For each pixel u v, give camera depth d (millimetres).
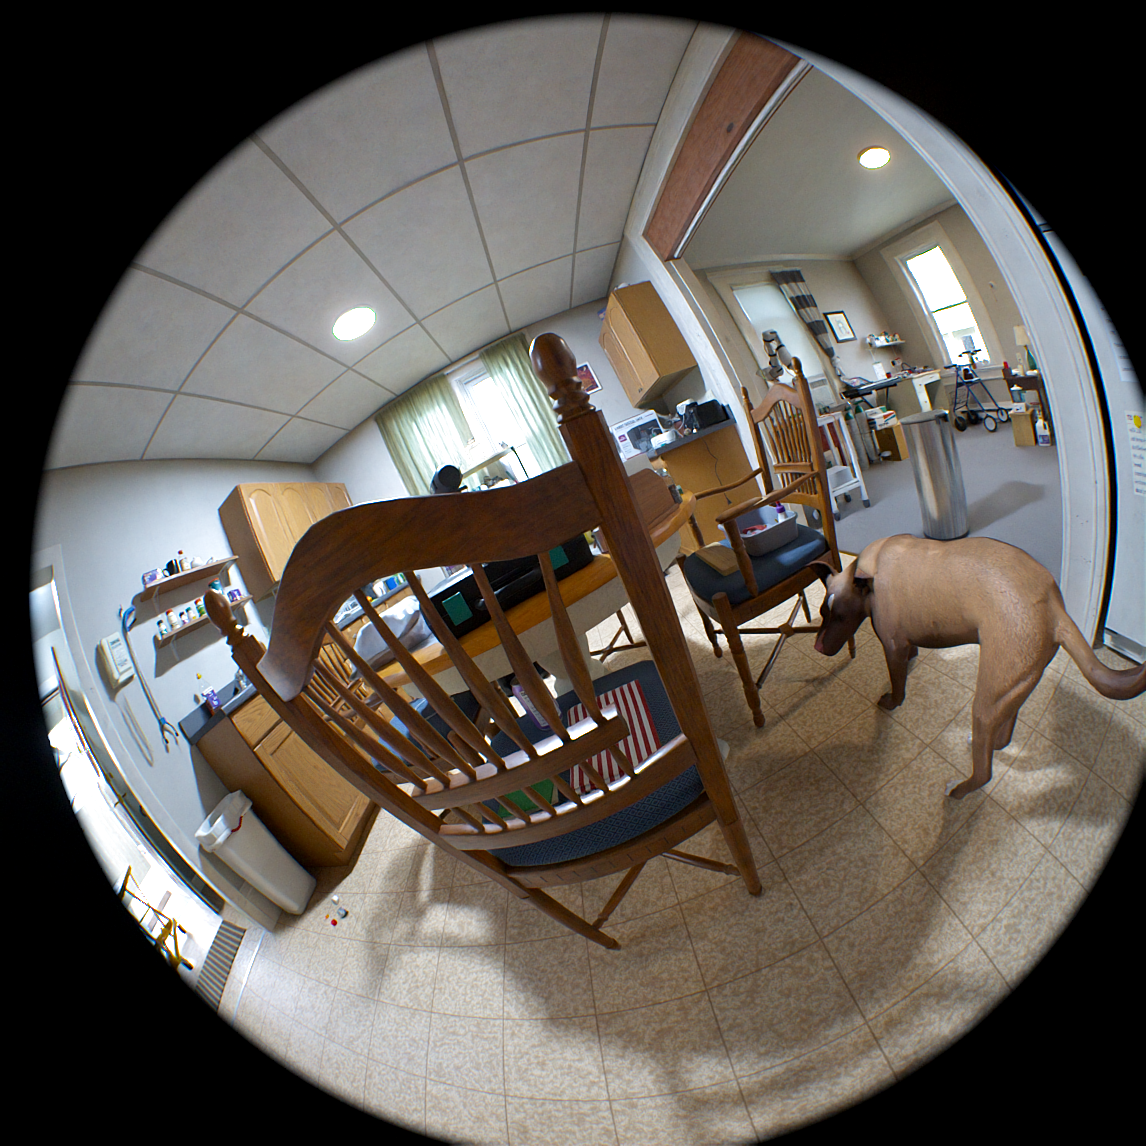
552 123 567
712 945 476
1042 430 1086
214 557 1344
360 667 250
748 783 868
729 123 455
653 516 672
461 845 380
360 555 213
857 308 2901
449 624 557
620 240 1810
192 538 1162
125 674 479
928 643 531
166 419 712
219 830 585
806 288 2750
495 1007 414
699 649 1653
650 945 530
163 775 521
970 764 470
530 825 357
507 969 534
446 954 591
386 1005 372
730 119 430
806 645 1275
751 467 2210
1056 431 297
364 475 2888
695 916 565
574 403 232
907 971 183
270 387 1359
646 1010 364
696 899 608
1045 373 248
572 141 722
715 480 2207
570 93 382
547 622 630
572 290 2385
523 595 589
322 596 215
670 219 1293
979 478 1484
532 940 619
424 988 461
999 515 1079
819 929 395
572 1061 252
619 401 3024
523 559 579
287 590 208
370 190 570
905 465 2441
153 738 550
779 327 2967
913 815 488
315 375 1626
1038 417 1153
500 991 464
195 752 789
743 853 476
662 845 434
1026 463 1188
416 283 1429
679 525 700
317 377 1662
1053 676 396
